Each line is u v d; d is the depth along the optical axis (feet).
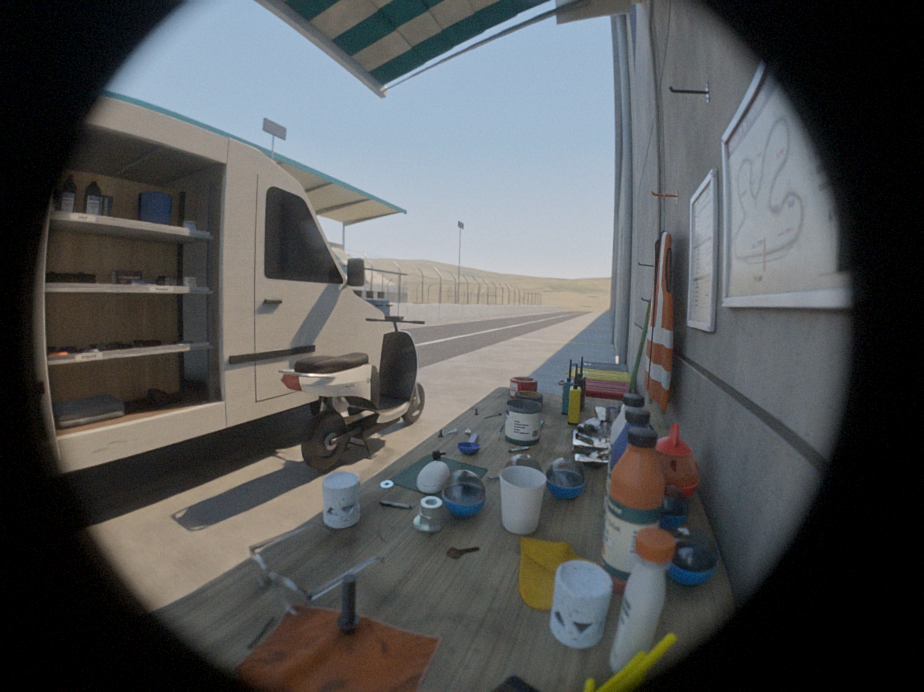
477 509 1.971
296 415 12.320
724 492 1.741
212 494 6.883
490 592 1.453
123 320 6.716
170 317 7.643
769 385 1.346
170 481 7.175
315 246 9.594
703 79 2.302
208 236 7.074
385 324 12.794
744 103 1.462
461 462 2.758
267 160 8.018
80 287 4.988
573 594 1.146
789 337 1.192
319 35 5.890
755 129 1.411
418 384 12.015
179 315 7.765
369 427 9.322
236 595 1.329
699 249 2.623
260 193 7.931
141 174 8.442
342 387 8.005
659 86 4.653
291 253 8.870
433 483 2.297
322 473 8.212
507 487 1.875
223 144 6.977
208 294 7.175
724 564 1.524
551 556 1.630
